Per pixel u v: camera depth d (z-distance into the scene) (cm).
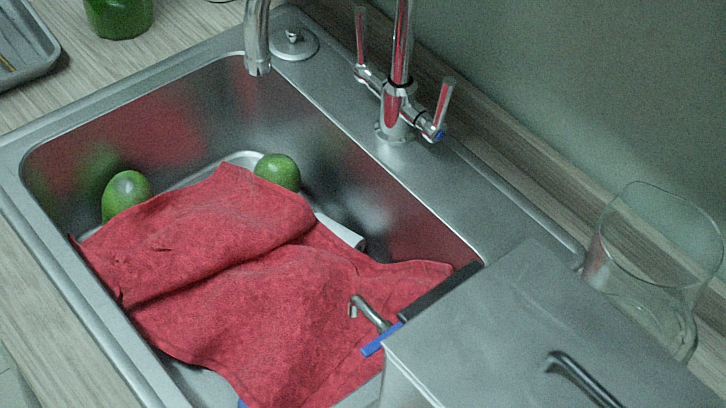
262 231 111.3
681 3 80.5
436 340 68.7
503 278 72.6
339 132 111.7
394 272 113.5
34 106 111.4
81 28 121.0
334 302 107.9
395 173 106.3
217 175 126.1
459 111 111.7
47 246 97.7
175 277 107.5
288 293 106.2
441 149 109.0
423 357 67.8
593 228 102.0
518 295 71.6
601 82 93.2
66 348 90.1
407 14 95.9
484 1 101.6
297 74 116.4
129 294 106.1
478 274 72.8
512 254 74.2
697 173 88.8
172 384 87.8
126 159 117.8
